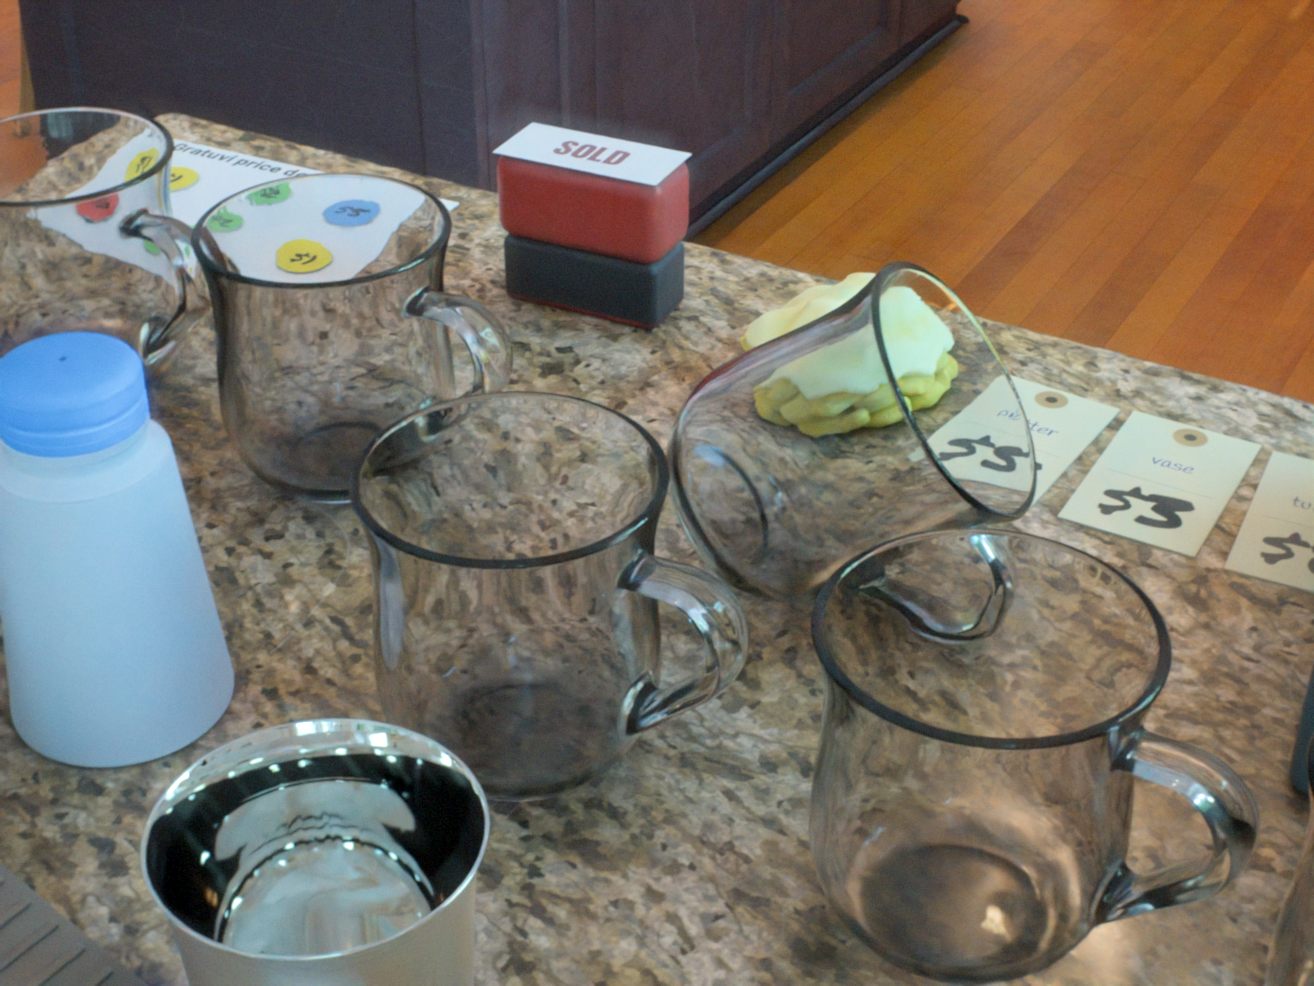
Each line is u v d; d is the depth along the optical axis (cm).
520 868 50.7
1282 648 58.1
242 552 62.3
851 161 304.5
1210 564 61.7
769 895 49.9
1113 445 67.3
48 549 50.5
